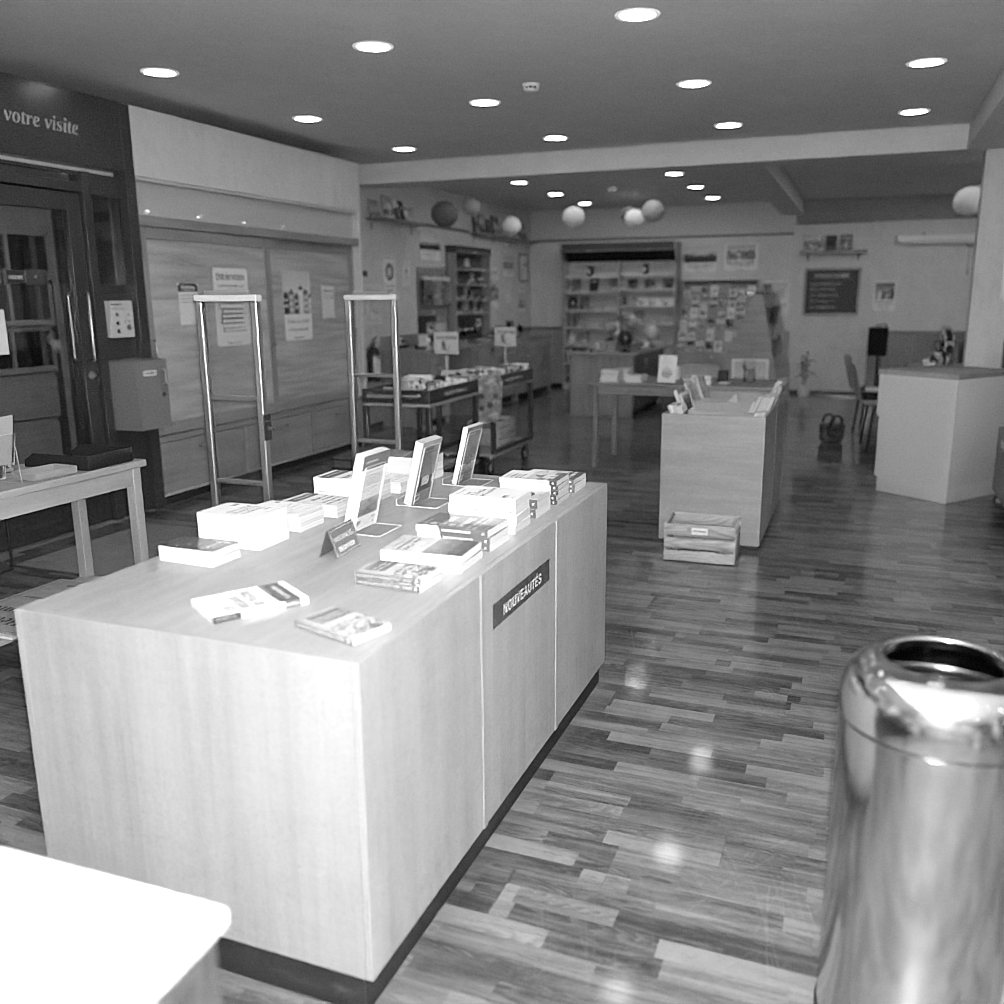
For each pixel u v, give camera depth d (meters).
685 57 5.273
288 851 1.876
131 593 2.128
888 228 12.893
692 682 3.517
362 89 6.022
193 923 0.951
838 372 13.536
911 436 6.648
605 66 5.466
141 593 2.127
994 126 6.418
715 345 13.721
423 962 2.045
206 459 6.936
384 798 1.853
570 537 2.954
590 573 3.217
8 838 2.528
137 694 1.941
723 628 4.086
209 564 2.328
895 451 6.777
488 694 2.363
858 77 5.788
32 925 0.949
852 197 12.904
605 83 5.902
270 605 1.992
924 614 4.246
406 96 6.241
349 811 1.794
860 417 10.262
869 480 7.322
